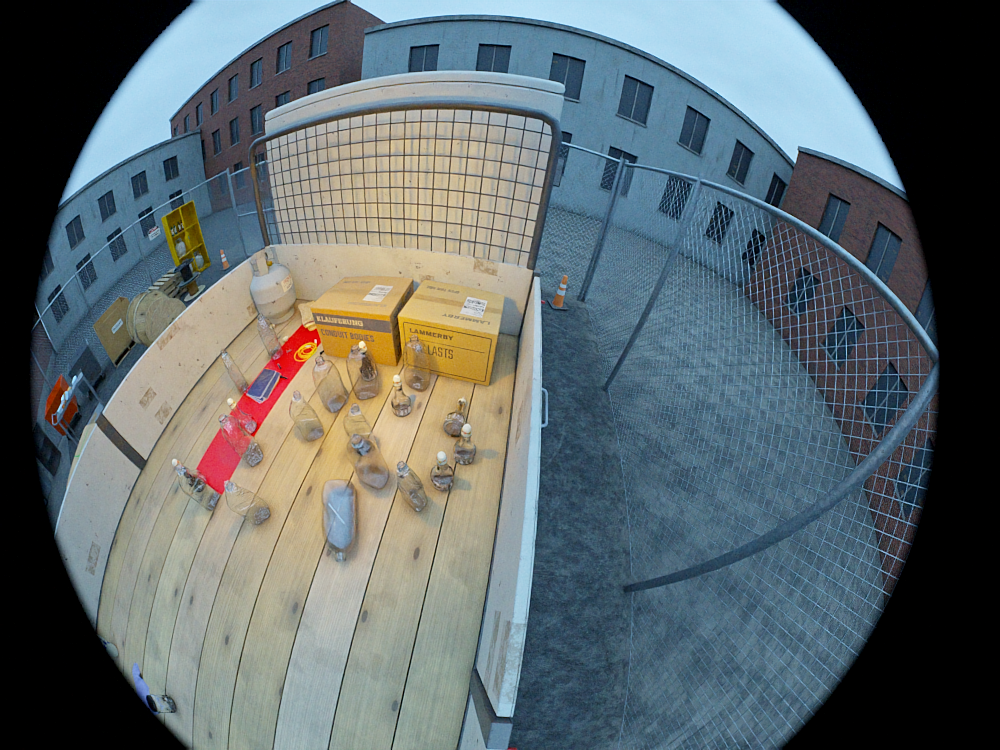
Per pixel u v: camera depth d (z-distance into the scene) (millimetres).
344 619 548
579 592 1346
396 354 1259
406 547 754
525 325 1328
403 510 838
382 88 811
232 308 1202
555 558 1506
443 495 899
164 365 721
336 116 797
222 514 629
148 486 508
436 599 654
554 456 2052
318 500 795
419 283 1439
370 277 1305
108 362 1486
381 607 605
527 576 420
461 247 1414
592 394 2575
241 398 1000
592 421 2338
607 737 583
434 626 593
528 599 390
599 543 1583
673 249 1541
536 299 1109
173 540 446
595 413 2408
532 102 829
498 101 848
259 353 1224
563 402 2456
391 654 507
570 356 2941
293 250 1357
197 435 795
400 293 1207
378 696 398
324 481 848
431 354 1201
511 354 1462
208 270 3888
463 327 1073
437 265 1348
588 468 2001
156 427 669
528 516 505
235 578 498
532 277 1290
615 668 955
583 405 2460
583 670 974
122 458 397
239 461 796
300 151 1026
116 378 1421
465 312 1153
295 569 609
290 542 664
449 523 832
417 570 708
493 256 1423
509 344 1520
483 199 1209
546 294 3894
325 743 212
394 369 1279
